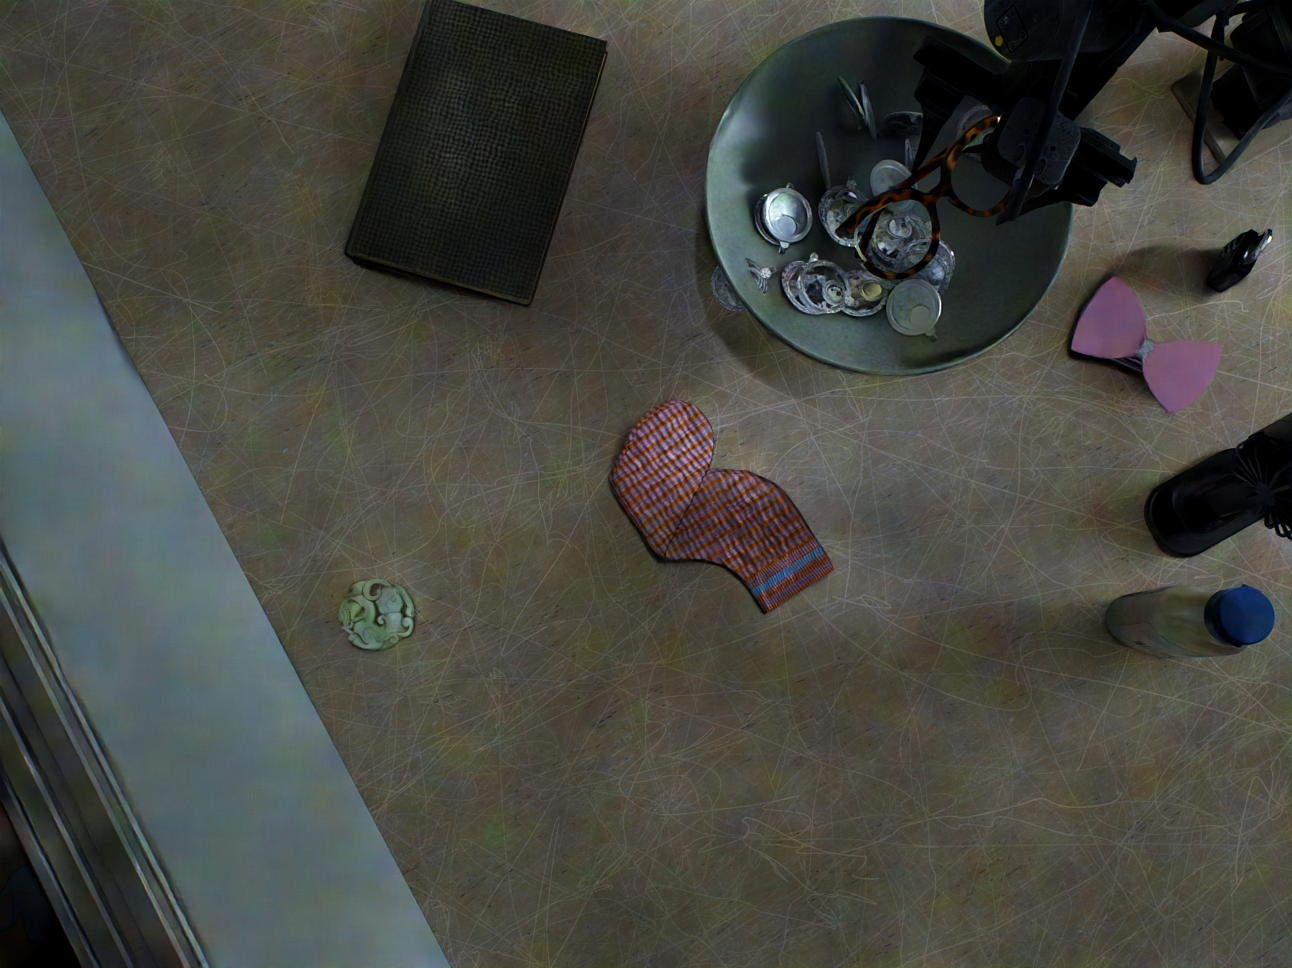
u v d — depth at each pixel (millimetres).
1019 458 1164
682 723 1131
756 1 1223
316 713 1126
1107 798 1123
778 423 1167
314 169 1198
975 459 1164
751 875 1113
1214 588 1149
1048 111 796
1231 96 1163
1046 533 1155
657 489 1144
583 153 1201
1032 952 1105
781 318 1126
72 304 1073
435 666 1136
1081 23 781
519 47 1191
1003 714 1133
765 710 1132
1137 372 1175
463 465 1161
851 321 1142
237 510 1154
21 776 542
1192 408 1171
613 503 1157
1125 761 1128
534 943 1105
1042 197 983
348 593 1138
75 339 1023
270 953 723
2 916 1236
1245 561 1152
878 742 1129
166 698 782
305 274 1184
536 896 1110
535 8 1221
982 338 1116
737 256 1134
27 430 801
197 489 1147
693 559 1144
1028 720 1132
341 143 1202
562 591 1146
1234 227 1194
